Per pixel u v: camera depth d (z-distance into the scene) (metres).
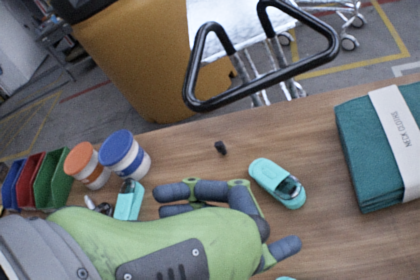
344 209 0.468
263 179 0.540
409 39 1.726
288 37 2.191
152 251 0.110
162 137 0.800
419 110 0.440
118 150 0.690
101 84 3.329
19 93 5.211
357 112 0.506
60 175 0.819
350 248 0.420
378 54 1.781
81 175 0.735
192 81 0.681
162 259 0.110
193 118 2.195
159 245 0.113
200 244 0.121
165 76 1.953
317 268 0.426
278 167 0.542
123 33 1.700
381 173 0.414
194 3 1.188
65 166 0.756
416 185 0.375
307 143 0.588
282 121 0.653
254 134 0.666
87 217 0.105
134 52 1.801
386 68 1.679
